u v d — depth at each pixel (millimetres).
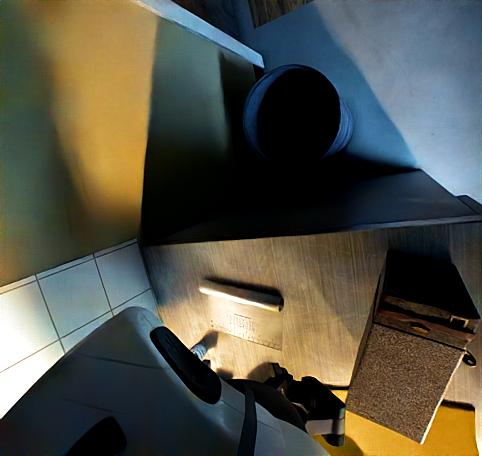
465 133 941
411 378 256
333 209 562
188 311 575
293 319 455
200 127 819
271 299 443
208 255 509
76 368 81
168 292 591
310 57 1134
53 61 461
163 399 73
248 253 465
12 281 389
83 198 499
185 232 660
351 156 1165
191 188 765
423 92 972
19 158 409
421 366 248
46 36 454
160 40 697
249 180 1044
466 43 879
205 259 515
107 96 554
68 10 490
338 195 760
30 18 435
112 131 562
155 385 75
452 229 311
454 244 314
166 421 70
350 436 455
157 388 75
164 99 699
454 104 935
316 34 1097
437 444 382
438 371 242
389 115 1050
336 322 418
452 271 302
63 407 77
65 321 446
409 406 264
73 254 475
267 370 512
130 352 80
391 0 945
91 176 516
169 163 700
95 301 497
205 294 538
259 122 976
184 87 769
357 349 412
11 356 375
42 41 447
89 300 488
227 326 531
